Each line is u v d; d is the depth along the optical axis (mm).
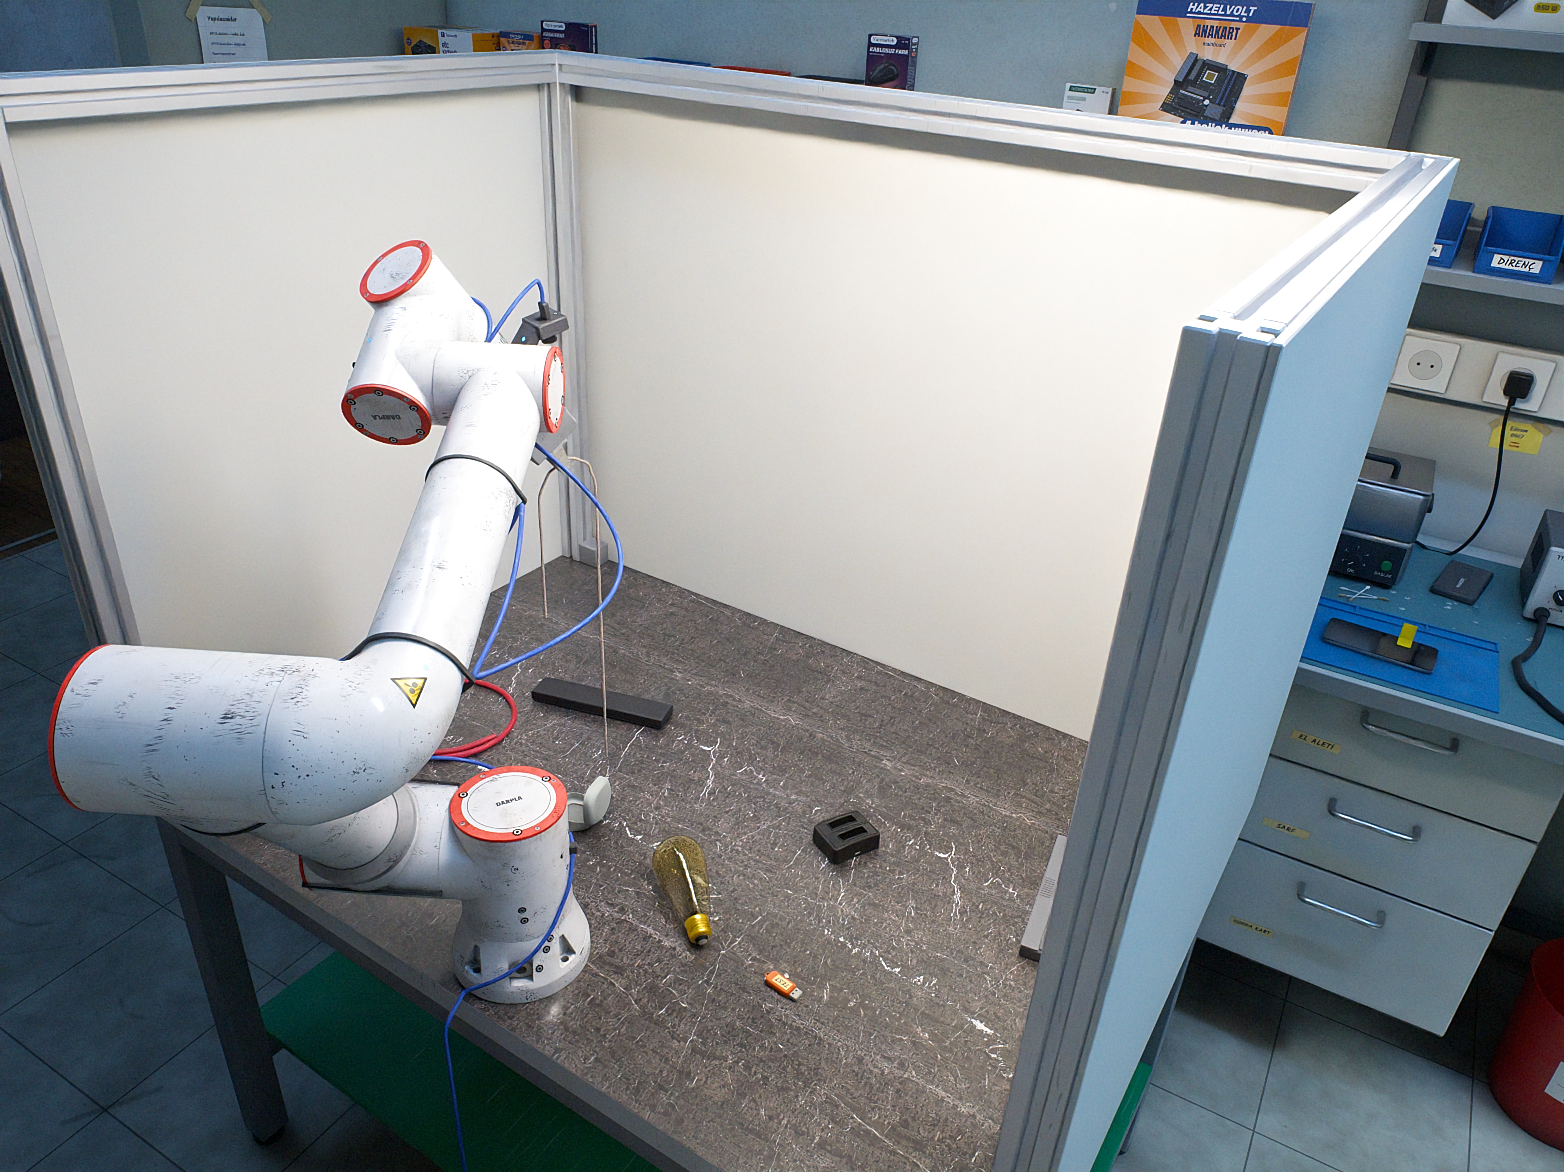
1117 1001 775
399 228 1552
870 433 1651
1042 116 1306
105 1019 1998
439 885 1133
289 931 2198
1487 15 1548
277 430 1487
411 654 793
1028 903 1361
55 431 1211
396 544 1723
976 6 2100
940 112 1378
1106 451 1465
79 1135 1804
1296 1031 2120
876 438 1649
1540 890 2237
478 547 880
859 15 2215
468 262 1674
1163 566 584
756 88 1491
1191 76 1826
